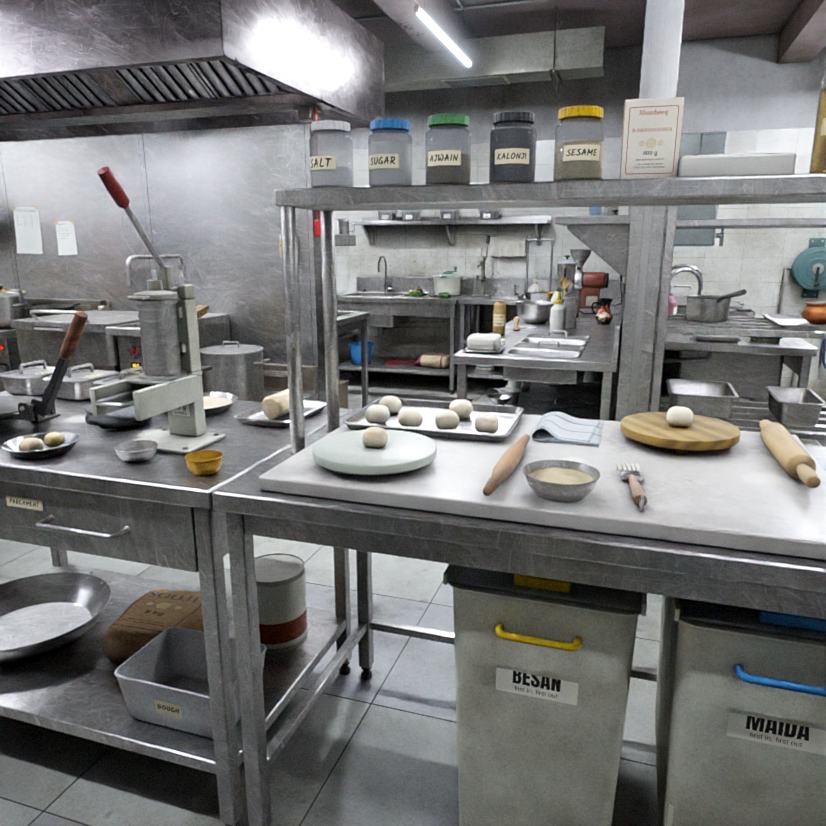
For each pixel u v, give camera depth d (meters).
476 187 1.245
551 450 1.441
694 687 1.146
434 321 6.616
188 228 4.047
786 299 5.626
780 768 1.136
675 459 1.381
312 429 1.717
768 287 5.647
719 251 5.697
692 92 5.486
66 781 1.687
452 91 6.060
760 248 5.598
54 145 4.202
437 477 1.274
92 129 5.124
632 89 5.615
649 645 2.259
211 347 3.645
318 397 4.040
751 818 1.178
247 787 1.464
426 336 6.677
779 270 5.592
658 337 2.613
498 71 4.837
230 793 1.485
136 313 3.987
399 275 6.616
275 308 3.992
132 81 3.710
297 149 3.720
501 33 5.218
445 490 1.207
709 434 1.424
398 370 6.142
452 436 1.521
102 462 1.458
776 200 1.195
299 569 1.895
